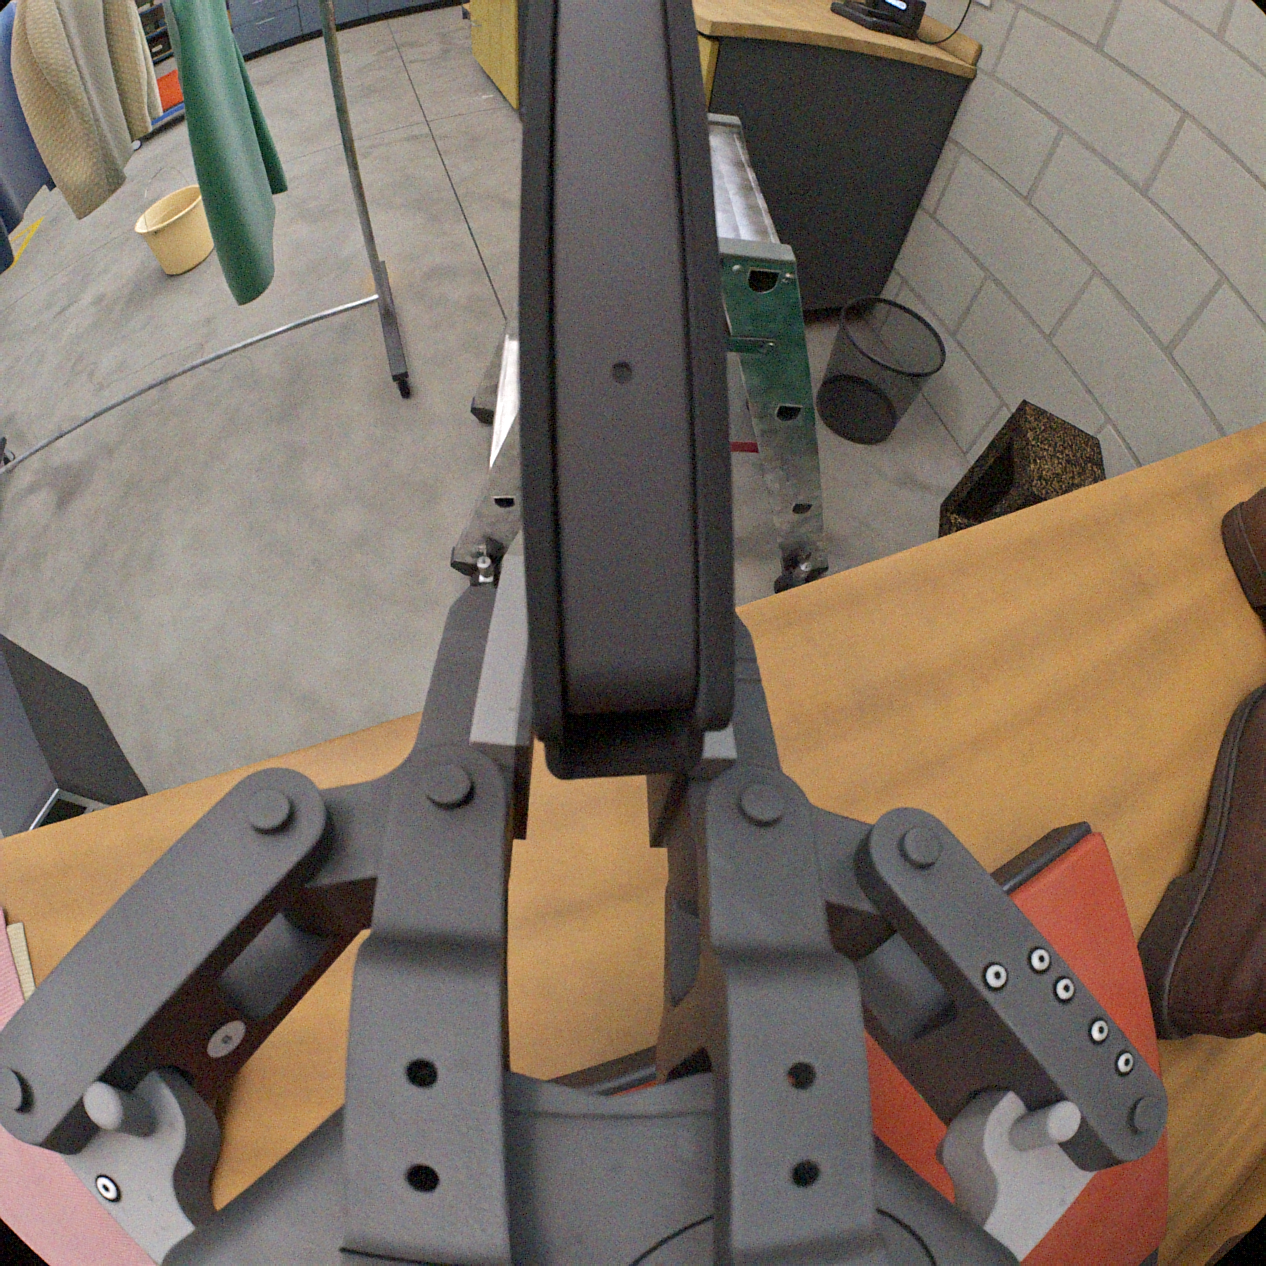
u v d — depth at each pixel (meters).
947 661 0.295
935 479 1.483
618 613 0.052
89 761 0.872
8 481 1.302
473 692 0.080
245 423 1.410
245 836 0.054
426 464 1.385
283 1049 0.201
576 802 0.258
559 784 0.260
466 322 1.578
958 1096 0.055
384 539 1.304
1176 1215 0.139
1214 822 0.246
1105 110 0.663
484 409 1.384
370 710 1.159
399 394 1.464
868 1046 0.186
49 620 1.152
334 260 1.687
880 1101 0.177
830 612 0.301
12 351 1.546
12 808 0.667
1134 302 0.853
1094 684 0.296
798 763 0.271
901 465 1.489
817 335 1.655
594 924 0.238
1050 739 0.282
